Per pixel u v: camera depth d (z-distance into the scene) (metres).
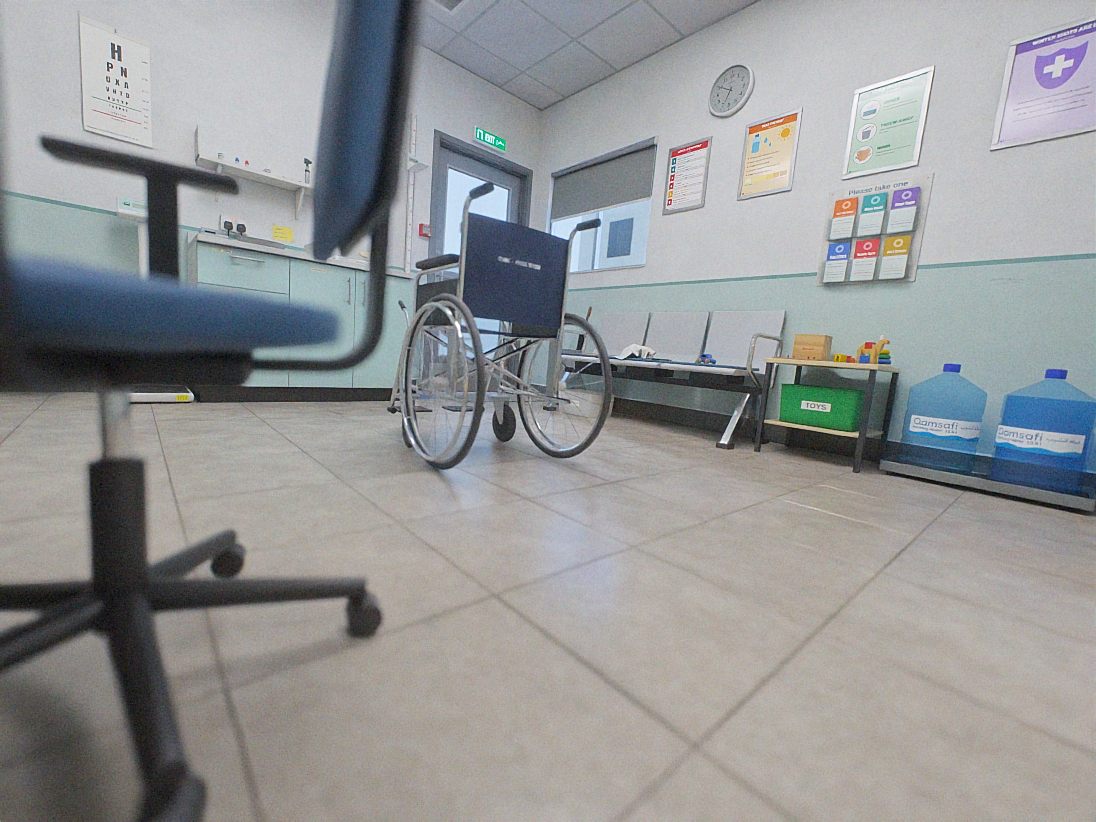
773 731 0.559
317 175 0.649
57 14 2.358
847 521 1.404
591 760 0.498
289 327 0.384
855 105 2.501
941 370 2.271
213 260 2.490
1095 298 1.904
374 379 3.163
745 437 2.981
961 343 2.214
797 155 2.732
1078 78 1.920
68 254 2.508
